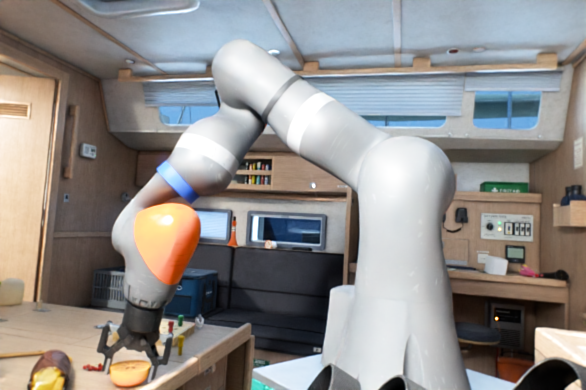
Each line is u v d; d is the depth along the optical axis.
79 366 0.929
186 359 1.013
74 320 1.322
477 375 0.810
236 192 3.309
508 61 2.182
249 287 2.937
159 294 0.792
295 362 0.825
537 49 2.024
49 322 1.282
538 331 0.639
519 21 1.772
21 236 2.432
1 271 2.411
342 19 1.843
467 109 2.359
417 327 0.669
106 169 2.947
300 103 0.812
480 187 2.846
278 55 2.277
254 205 3.279
